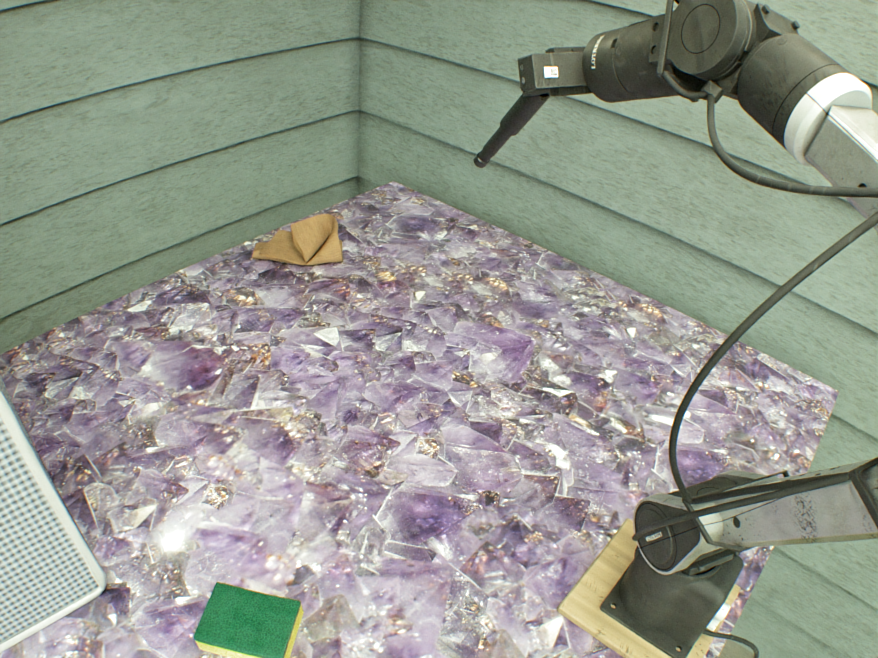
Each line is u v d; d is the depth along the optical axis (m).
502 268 1.018
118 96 0.949
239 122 1.146
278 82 1.174
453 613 0.546
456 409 0.756
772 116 0.326
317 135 1.315
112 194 1.023
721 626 0.543
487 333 0.879
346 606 0.543
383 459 0.686
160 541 0.576
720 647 0.526
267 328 0.852
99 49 0.879
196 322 0.851
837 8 0.678
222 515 0.608
